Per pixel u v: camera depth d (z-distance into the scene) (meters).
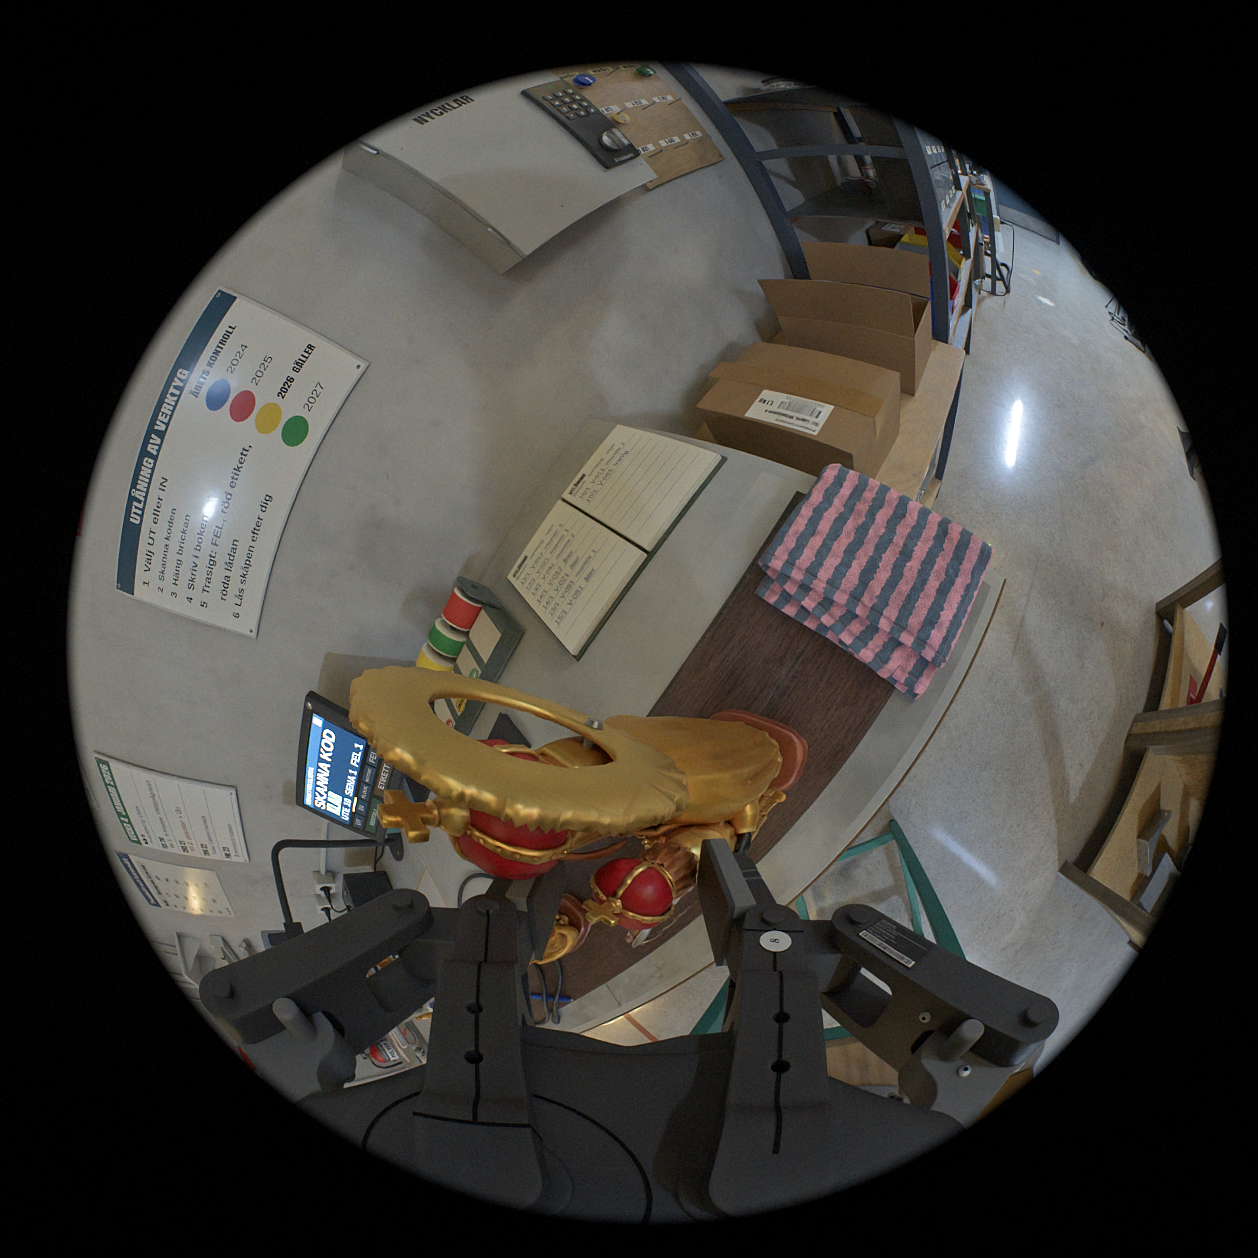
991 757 0.720
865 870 0.849
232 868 0.311
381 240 0.141
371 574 0.436
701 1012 0.923
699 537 0.381
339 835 0.578
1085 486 0.541
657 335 0.517
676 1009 0.974
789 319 0.496
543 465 0.552
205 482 0.158
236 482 0.200
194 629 0.213
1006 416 0.769
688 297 0.489
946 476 0.938
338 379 0.243
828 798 0.260
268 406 0.187
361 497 0.366
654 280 0.427
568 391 0.494
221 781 0.293
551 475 0.555
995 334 0.737
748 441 0.553
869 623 0.262
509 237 0.205
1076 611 0.589
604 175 0.176
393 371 0.295
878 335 0.396
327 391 0.241
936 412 0.446
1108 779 0.385
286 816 0.442
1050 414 0.615
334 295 0.159
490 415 0.436
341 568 0.393
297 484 0.278
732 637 0.336
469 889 0.456
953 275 0.368
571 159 0.135
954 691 0.222
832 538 0.288
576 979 0.323
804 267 0.524
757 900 0.069
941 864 0.716
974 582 0.215
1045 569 0.683
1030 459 0.714
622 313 0.447
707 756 0.136
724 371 0.532
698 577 0.371
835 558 0.284
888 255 0.292
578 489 0.487
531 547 0.510
